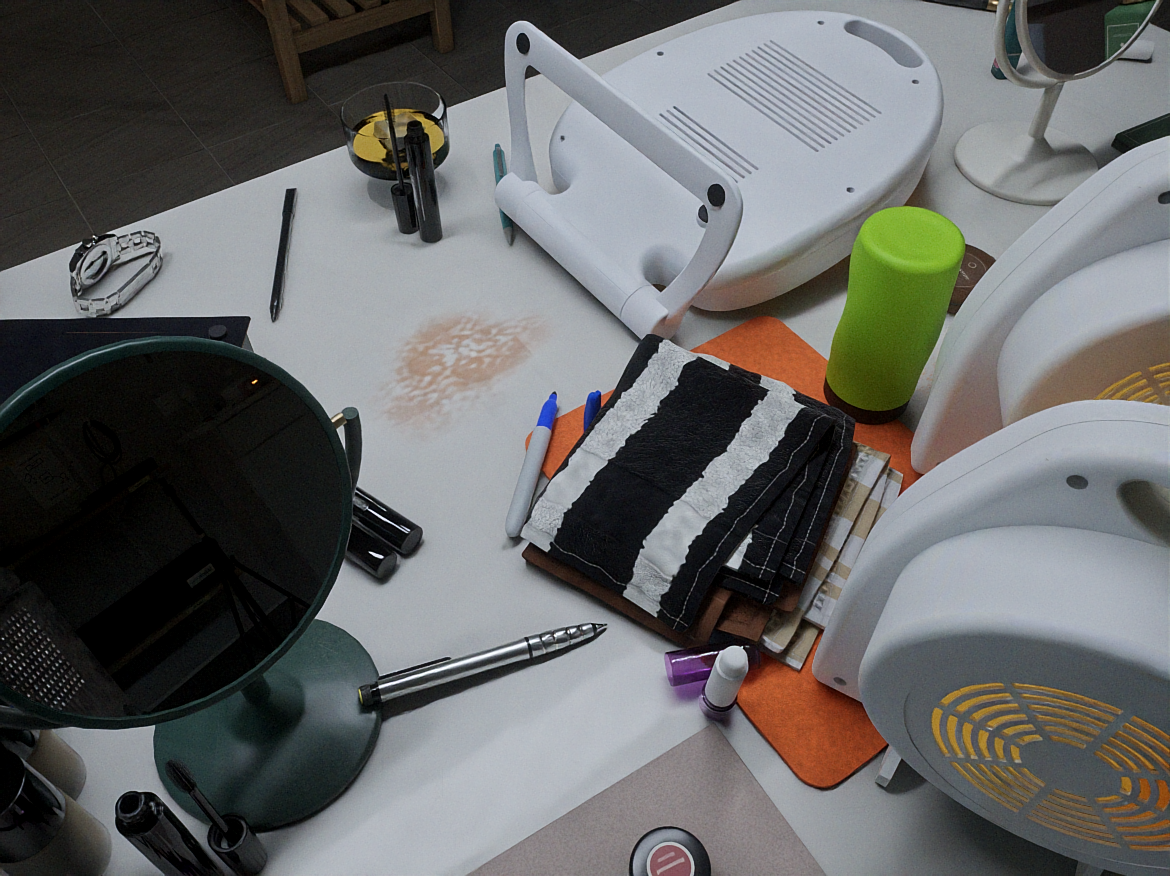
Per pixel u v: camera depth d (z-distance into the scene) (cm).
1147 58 97.0
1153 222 46.2
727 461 57.5
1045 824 42.0
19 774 41.6
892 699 41.1
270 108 231.6
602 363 70.4
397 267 77.3
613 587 55.8
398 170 76.0
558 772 51.1
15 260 195.7
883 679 40.4
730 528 54.4
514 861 47.9
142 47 250.1
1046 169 83.5
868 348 60.4
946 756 42.1
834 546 57.7
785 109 77.1
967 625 35.5
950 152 87.4
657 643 55.9
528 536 57.8
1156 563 34.2
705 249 64.5
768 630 54.6
